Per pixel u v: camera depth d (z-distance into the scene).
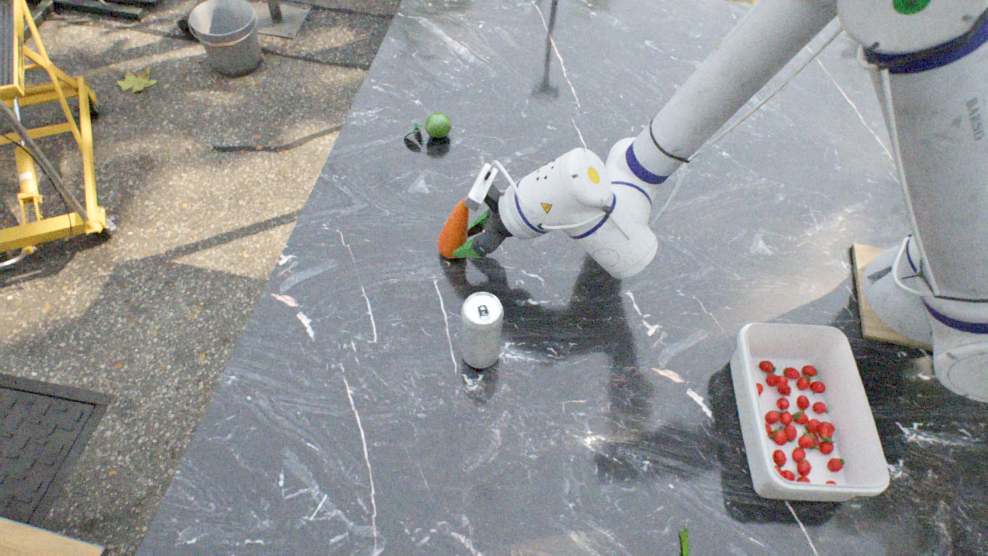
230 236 2.309
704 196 1.396
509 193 1.105
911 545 1.014
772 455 1.060
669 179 1.419
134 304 2.141
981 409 1.147
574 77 1.593
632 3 1.772
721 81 0.934
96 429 1.907
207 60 2.821
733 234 1.341
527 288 1.247
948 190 0.768
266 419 1.082
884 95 0.686
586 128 1.496
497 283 1.250
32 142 1.828
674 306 1.238
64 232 2.133
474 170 1.410
